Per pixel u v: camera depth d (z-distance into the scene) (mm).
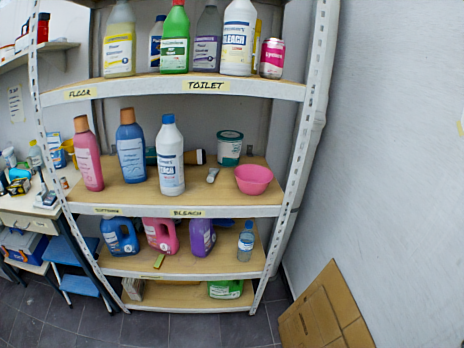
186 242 960
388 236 507
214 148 965
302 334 808
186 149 949
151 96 797
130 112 569
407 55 377
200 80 433
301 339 800
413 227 414
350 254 685
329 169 863
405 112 434
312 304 815
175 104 833
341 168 774
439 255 314
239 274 836
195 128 902
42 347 567
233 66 467
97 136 814
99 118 786
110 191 636
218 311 1025
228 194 691
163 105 827
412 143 422
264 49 478
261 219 1238
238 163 876
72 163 835
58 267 1115
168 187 630
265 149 963
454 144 287
